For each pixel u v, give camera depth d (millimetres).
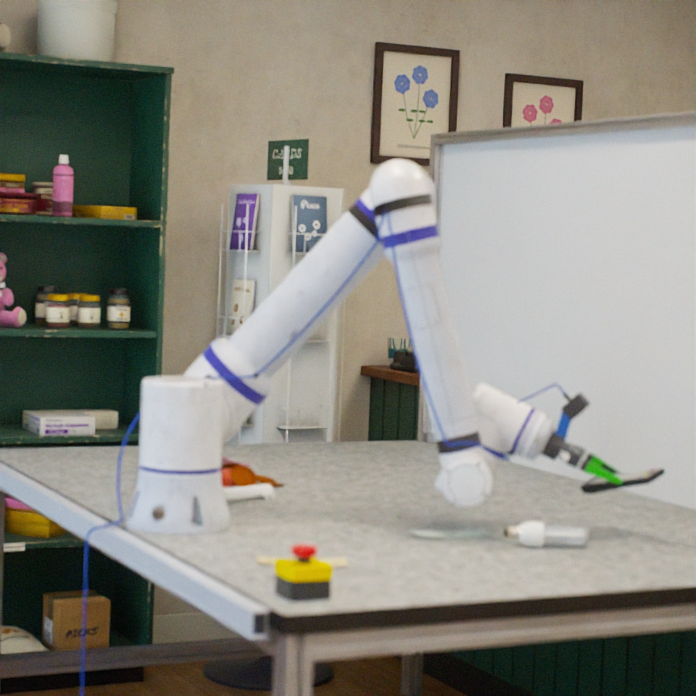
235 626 2530
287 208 4731
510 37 5518
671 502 3689
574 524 3354
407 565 2851
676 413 3676
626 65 5738
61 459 4003
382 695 4767
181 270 5049
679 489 3664
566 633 2678
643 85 5777
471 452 3111
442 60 5397
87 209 4701
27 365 4841
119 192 4929
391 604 2536
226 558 2848
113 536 3066
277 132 5160
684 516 3516
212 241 5088
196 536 3046
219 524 3104
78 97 4850
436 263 3115
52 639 4717
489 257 4406
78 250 4885
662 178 3730
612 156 3905
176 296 5048
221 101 5067
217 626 5187
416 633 2550
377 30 5291
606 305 3921
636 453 3809
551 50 5595
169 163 5006
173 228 5027
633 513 3528
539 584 2735
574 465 3168
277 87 5148
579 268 4024
